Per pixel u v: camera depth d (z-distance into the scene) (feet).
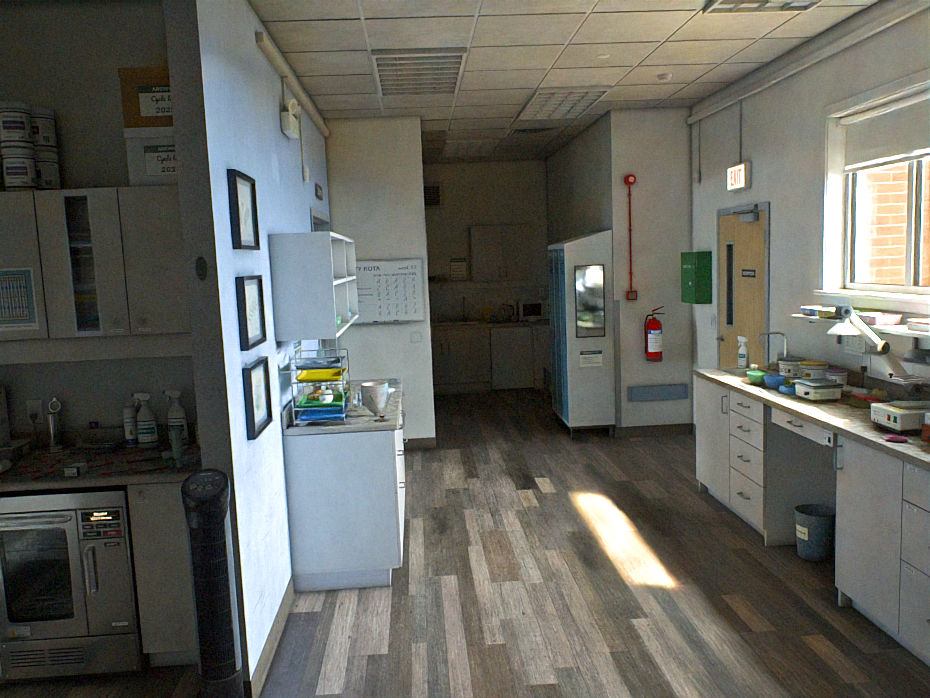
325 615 12.775
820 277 16.056
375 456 13.528
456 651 11.422
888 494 10.764
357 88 18.723
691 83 19.792
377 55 15.438
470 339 32.781
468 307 34.508
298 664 11.244
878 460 10.962
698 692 10.101
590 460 21.601
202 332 9.649
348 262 18.233
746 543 15.089
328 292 13.149
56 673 11.024
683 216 23.388
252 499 10.867
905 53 13.051
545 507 17.752
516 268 33.357
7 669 10.977
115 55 12.047
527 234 33.212
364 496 13.601
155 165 11.287
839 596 12.310
